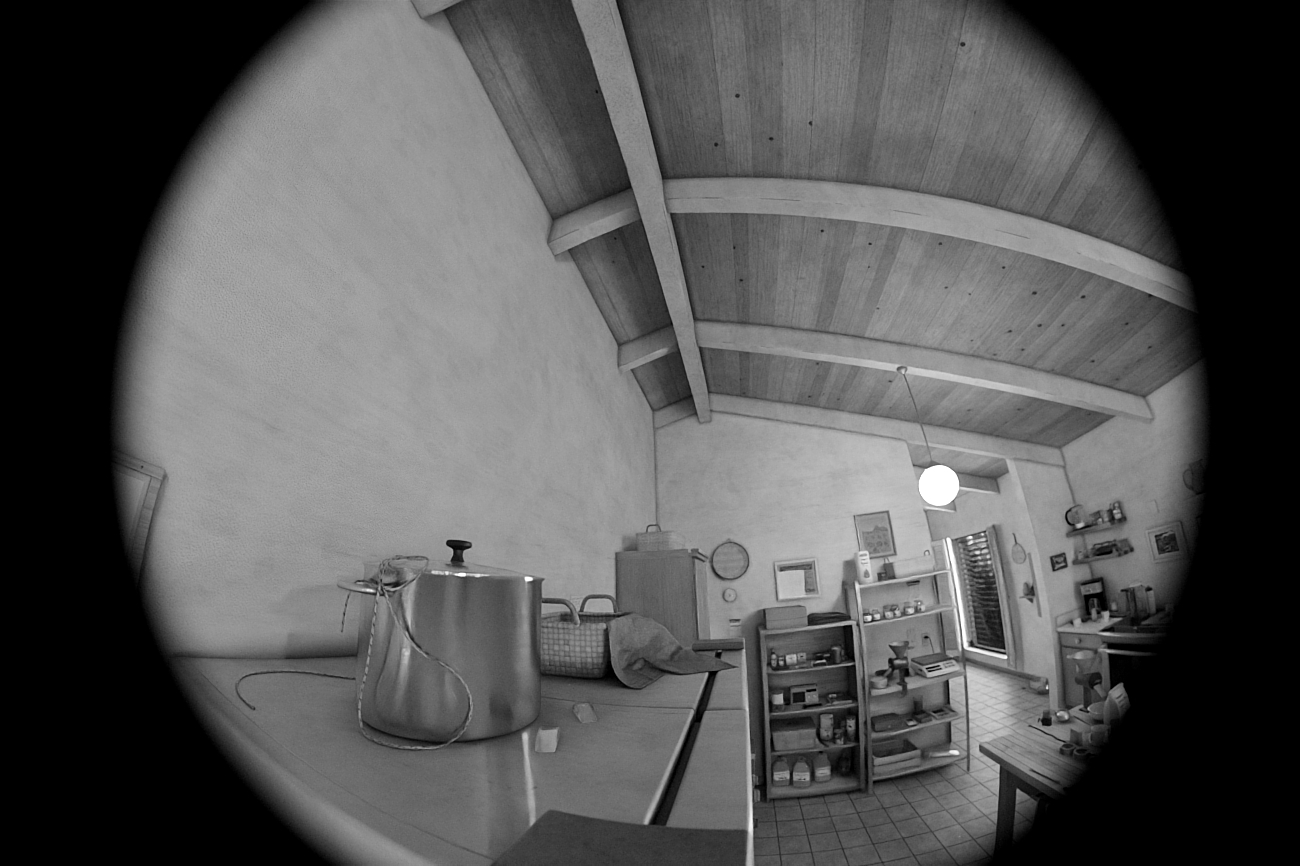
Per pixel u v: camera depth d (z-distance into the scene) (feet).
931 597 8.725
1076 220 3.458
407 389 2.671
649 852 0.430
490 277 3.984
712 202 5.299
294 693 0.919
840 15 2.672
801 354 8.395
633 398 10.482
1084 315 4.775
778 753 7.236
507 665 1.161
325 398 1.908
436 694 0.954
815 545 10.202
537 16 3.053
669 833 0.488
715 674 2.116
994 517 12.782
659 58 3.773
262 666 1.051
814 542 10.245
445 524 2.927
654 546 7.654
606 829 0.499
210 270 1.104
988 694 9.375
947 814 4.333
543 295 5.386
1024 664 9.662
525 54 3.444
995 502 12.725
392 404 2.500
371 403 2.296
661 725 1.221
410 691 0.928
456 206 3.327
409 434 2.653
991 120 3.010
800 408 11.906
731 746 1.000
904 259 5.724
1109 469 6.831
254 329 1.408
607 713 1.362
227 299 1.226
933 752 6.458
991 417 9.072
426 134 2.753
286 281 1.597
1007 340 6.336
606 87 3.474
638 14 3.222
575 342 6.545
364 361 2.248
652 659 2.386
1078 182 2.978
